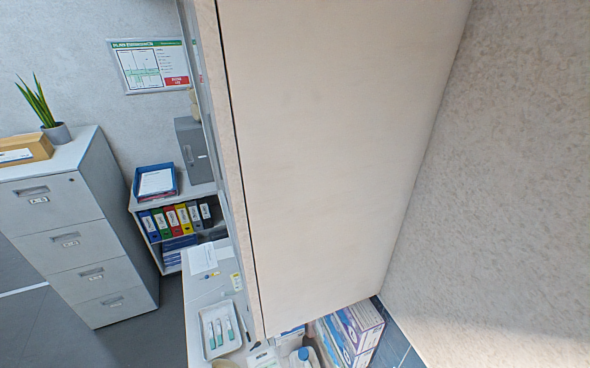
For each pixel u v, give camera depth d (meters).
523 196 0.325
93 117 1.835
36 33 1.511
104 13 1.571
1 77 1.555
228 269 1.490
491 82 0.330
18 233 1.467
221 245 1.631
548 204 0.302
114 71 1.739
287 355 1.130
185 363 1.902
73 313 2.192
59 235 1.557
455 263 0.445
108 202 1.701
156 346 1.992
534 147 0.303
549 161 0.292
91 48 1.634
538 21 0.275
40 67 1.595
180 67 1.861
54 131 1.538
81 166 1.448
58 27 1.531
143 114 1.941
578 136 0.266
